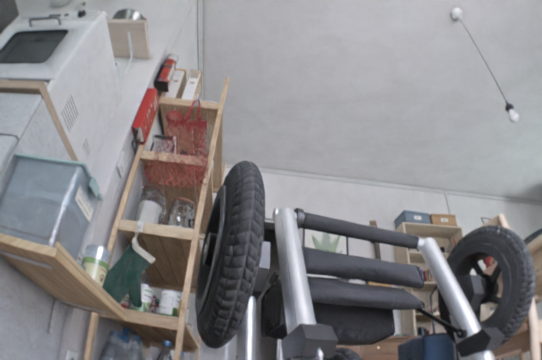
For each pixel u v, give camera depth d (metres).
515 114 1.610
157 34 1.812
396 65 2.731
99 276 0.821
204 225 2.053
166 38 1.797
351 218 3.777
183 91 1.818
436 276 0.849
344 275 0.809
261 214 0.540
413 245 0.924
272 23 2.497
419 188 4.124
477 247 0.882
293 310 0.595
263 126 3.420
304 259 0.786
